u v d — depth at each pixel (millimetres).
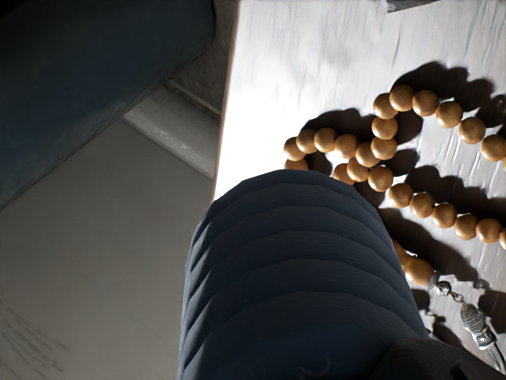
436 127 527
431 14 496
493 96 500
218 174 633
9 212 1869
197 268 97
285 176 105
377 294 82
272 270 84
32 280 1800
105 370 1723
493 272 553
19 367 1711
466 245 554
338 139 556
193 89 1987
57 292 1792
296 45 551
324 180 105
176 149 1964
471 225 535
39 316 1764
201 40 1860
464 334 586
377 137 542
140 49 1767
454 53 500
